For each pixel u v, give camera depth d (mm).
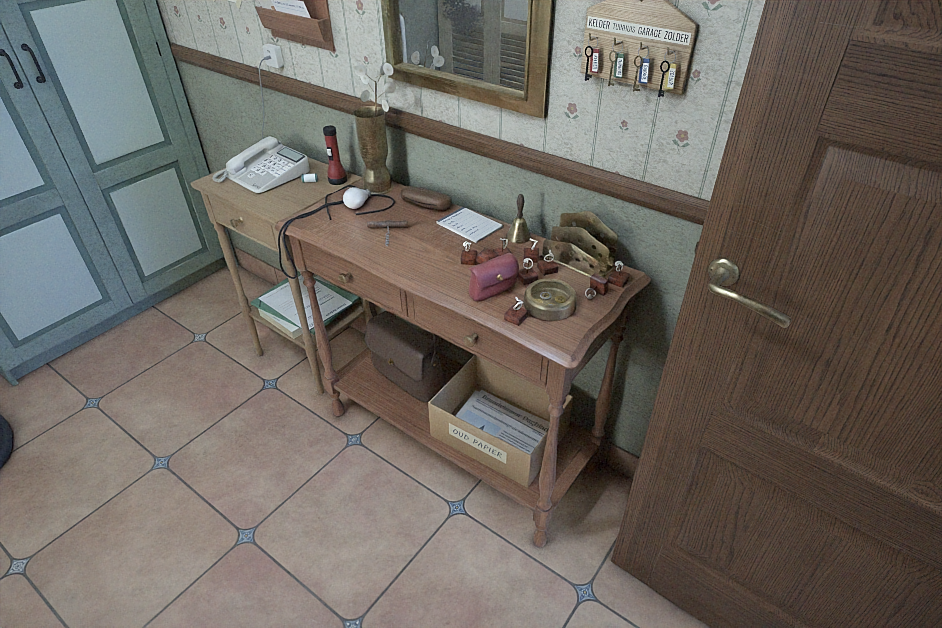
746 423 1166
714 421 1215
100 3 2012
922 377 916
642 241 1460
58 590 1672
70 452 2037
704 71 1173
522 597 1654
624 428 1850
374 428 2114
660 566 1584
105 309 2428
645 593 1661
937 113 739
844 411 1027
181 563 1732
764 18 803
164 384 2281
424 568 1719
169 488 1926
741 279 1018
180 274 2644
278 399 2220
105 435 2093
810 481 1141
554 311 1301
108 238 2329
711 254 1029
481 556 1746
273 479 1952
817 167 866
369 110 1687
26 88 1934
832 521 1168
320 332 1898
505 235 1591
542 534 1725
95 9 2007
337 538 1791
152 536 1798
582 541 1781
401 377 1969
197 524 1828
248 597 1656
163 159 2386
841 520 1156
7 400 2220
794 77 816
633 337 1636
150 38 2177
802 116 834
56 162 2084
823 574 1245
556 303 1351
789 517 1224
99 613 1624
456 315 1408
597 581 1688
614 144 1370
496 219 1654
